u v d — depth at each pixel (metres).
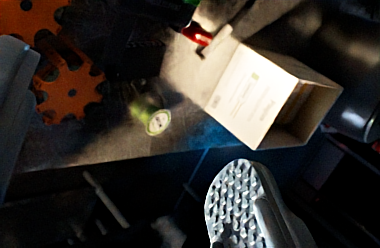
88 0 0.548
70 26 0.554
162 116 0.766
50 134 0.647
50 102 0.558
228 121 0.869
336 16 1.125
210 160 3.127
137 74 0.662
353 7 1.191
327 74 1.069
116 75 0.632
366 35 1.044
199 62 0.797
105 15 0.581
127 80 0.655
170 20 0.510
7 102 0.076
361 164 4.553
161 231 2.696
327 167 4.822
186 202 3.292
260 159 3.839
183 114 0.870
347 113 1.058
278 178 4.572
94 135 0.718
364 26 1.070
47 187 2.051
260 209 0.112
